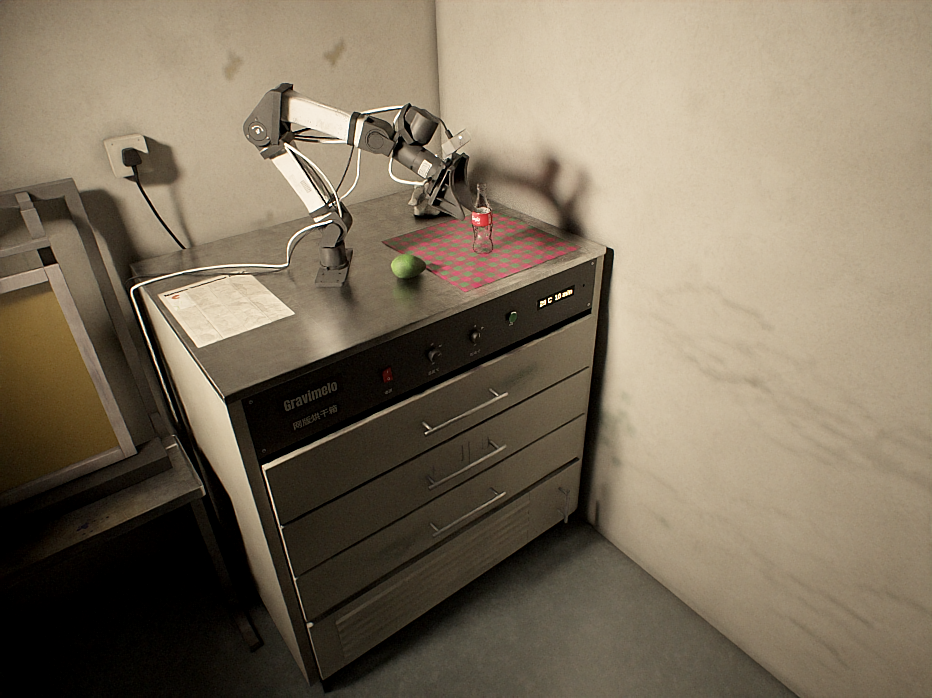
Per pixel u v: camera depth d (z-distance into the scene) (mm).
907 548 1245
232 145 1657
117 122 1472
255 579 1780
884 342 1145
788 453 1398
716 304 1416
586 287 1615
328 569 1436
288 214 1839
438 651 1768
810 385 1297
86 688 1698
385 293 1405
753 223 1274
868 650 1403
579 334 1654
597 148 1537
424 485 1522
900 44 966
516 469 1744
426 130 1306
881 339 1148
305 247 1638
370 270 1509
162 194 1602
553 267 1495
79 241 1529
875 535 1293
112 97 1444
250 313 1345
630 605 1874
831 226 1151
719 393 1497
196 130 1587
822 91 1082
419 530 1587
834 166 1110
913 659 1318
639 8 1311
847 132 1073
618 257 1608
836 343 1220
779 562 1526
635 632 1799
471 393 1483
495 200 1937
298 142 1764
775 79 1139
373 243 1647
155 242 1641
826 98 1081
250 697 1669
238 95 1613
